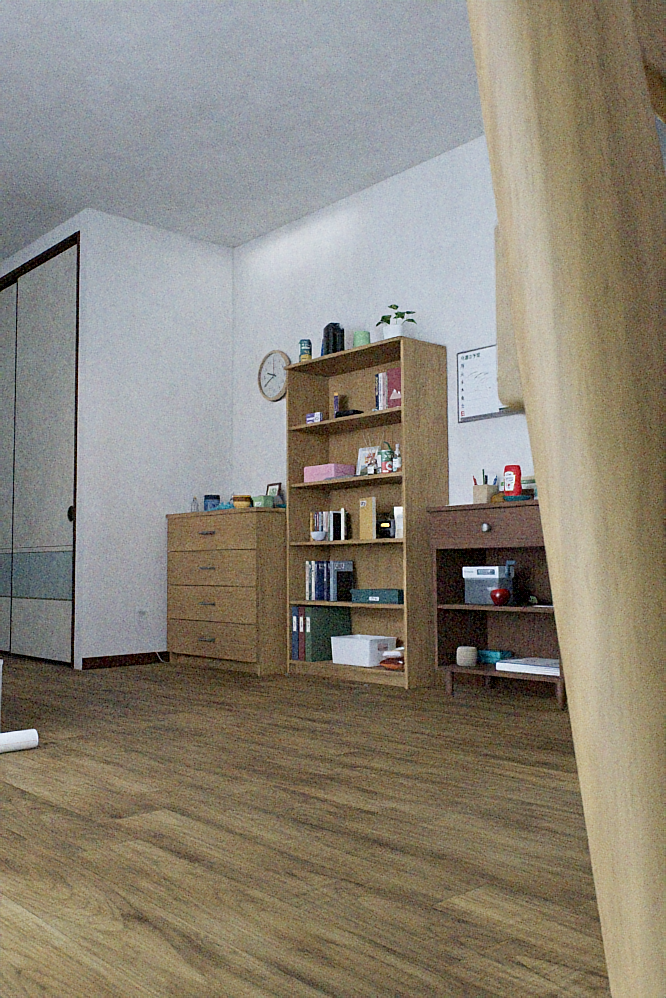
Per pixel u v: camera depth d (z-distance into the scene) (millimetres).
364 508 4117
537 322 156
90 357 4703
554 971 1159
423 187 4231
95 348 4725
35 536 5091
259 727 2907
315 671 4269
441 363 4041
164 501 4949
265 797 2031
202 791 2090
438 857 1608
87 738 2745
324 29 3186
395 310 4332
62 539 4837
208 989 1116
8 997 1101
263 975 1152
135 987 1123
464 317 4010
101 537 4684
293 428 4417
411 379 3901
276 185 4485
